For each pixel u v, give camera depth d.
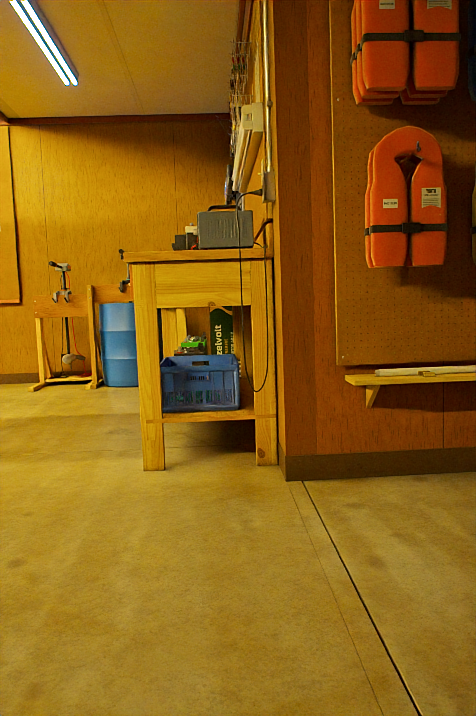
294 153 2.011
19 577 1.429
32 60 3.897
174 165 5.187
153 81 4.352
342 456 2.128
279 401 2.260
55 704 0.960
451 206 2.031
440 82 1.793
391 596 1.275
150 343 2.273
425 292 2.058
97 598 1.313
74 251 5.221
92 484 2.175
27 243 5.193
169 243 5.255
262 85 2.175
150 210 5.217
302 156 2.014
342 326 2.055
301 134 2.006
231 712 0.928
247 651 1.092
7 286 5.198
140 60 3.969
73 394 4.518
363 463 2.134
